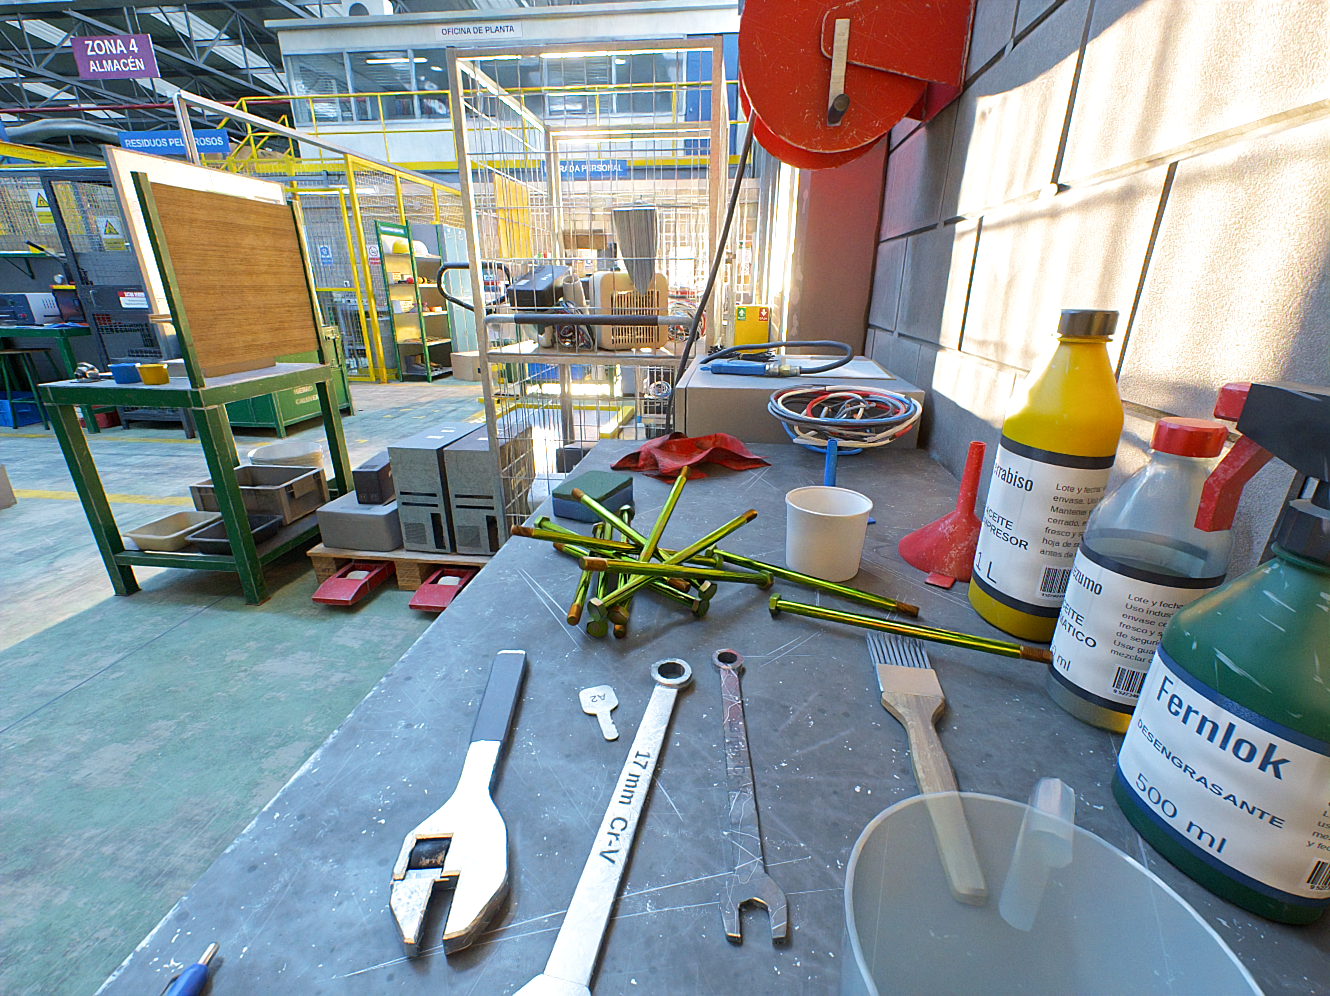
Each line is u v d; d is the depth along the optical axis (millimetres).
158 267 1739
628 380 5944
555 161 2221
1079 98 605
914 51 921
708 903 259
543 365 6056
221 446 1954
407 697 387
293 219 2239
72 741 1503
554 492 678
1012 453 435
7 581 2306
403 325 7040
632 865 276
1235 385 254
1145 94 503
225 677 1749
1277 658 233
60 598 2183
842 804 309
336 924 250
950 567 546
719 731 359
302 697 1666
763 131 1142
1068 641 367
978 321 834
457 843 272
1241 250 397
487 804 294
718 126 1446
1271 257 374
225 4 13310
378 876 270
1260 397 242
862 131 980
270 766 1428
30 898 1120
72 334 4383
